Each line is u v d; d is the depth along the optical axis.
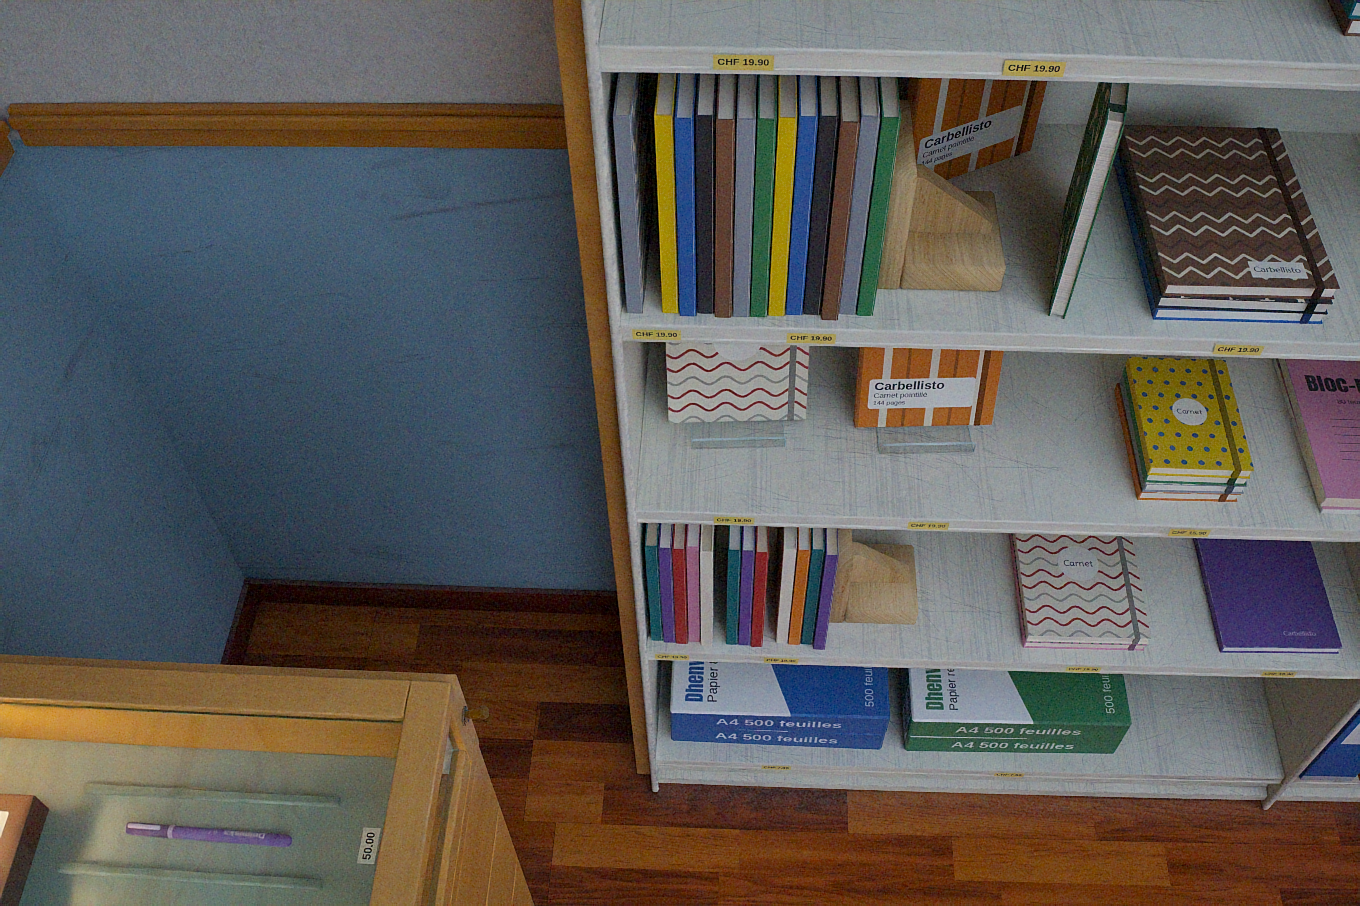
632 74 0.974
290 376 1.649
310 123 1.292
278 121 1.292
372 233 1.441
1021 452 1.360
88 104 1.304
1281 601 1.571
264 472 1.823
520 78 1.264
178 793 1.047
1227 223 1.105
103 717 1.041
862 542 1.653
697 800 1.885
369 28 1.225
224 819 1.040
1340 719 1.619
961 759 1.809
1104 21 0.887
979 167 1.213
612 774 1.912
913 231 1.117
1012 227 1.165
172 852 1.023
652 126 1.261
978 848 1.832
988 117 1.165
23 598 1.404
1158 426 1.307
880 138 0.949
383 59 1.253
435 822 1.014
